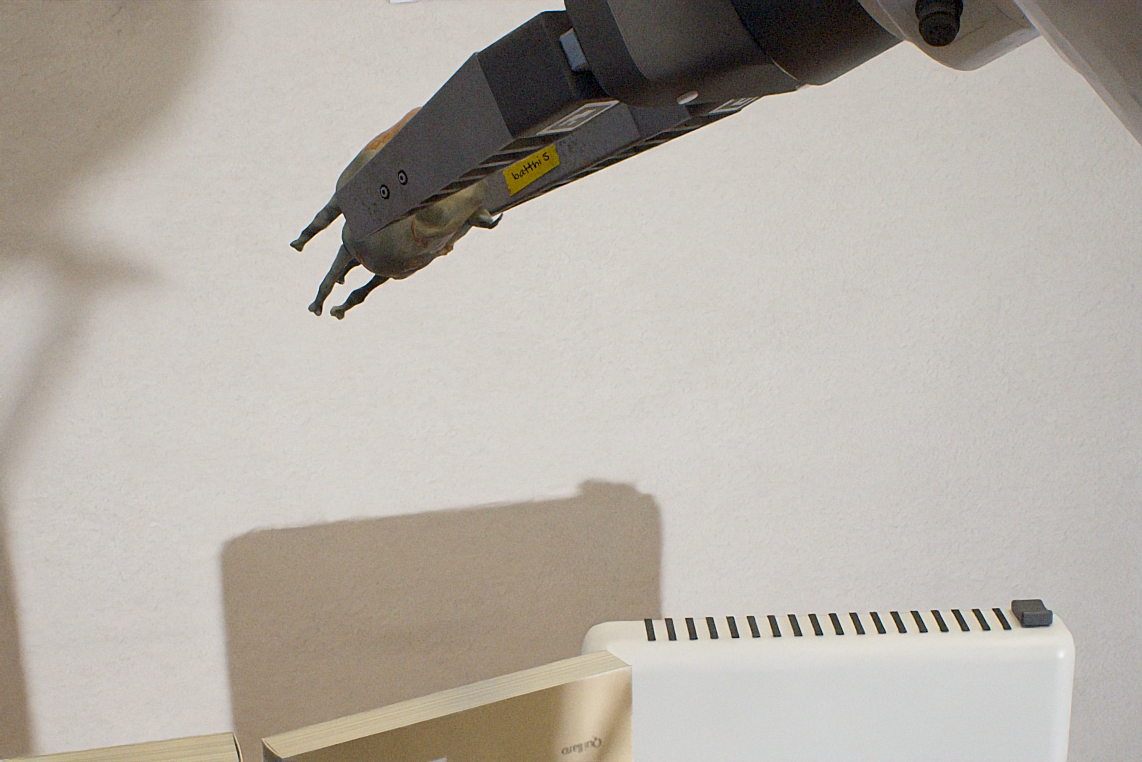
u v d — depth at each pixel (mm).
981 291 963
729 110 638
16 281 863
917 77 920
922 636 800
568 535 959
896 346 963
